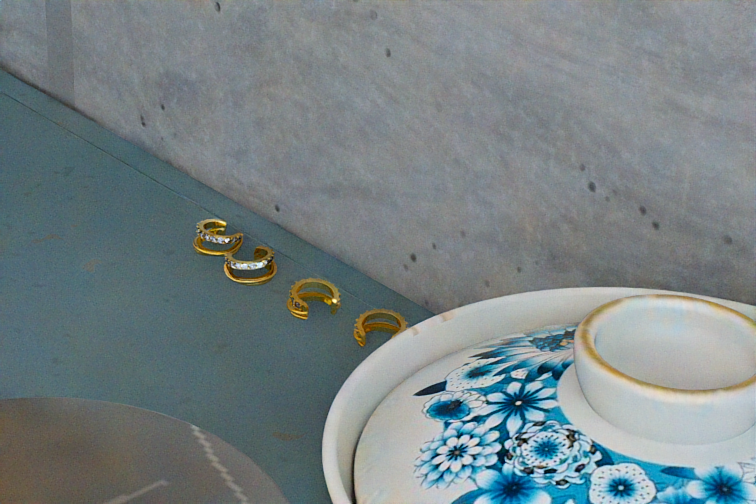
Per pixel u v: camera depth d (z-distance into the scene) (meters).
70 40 0.517
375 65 0.420
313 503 0.366
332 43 0.429
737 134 0.350
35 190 0.477
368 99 0.425
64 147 0.498
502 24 0.386
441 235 0.421
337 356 0.411
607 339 0.270
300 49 0.438
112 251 0.450
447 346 0.303
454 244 0.418
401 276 0.436
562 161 0.385
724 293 0.364
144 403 0.395
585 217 0.385
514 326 0.309
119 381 0.402
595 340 0.266
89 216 0.465
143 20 0.483
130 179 0.482
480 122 0.400
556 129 0.384
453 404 0.275
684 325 0.273
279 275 0.441
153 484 0.267
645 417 0.254
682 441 0.255
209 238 0.447
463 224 0.414
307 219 0.456
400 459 0.270
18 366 0.407
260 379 0.403
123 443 0.275
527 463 0.258
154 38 0.482
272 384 0.402
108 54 0.500
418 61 0.409
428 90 0.409
